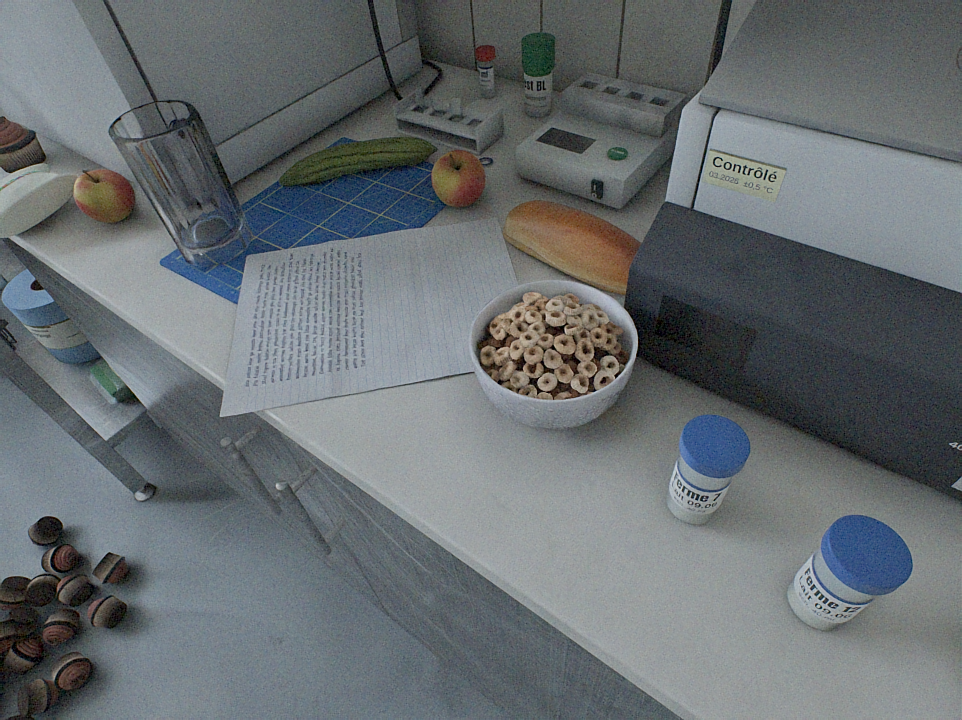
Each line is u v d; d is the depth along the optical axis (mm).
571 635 377
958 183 320
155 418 1338
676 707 342
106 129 672
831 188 362
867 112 342
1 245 1541
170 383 865
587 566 391
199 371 556
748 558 387
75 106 685
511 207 666
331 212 680
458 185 629
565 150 653
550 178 664
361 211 677
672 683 342
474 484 437
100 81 596
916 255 357
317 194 707
